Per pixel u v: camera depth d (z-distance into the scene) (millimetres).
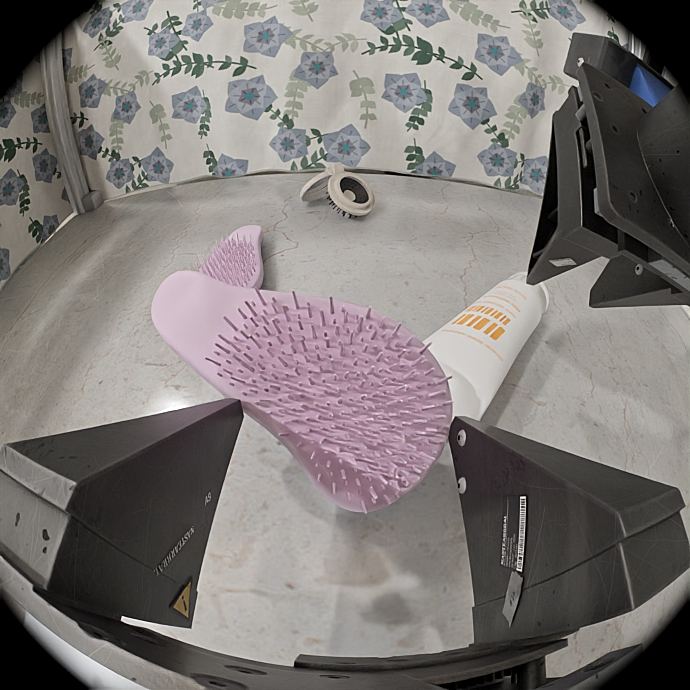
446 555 146
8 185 293
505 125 433
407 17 306
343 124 483
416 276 311
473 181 564
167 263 333
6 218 321
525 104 387
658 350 250
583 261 108
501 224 411
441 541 152
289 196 451
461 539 152
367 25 329
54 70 235
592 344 254
